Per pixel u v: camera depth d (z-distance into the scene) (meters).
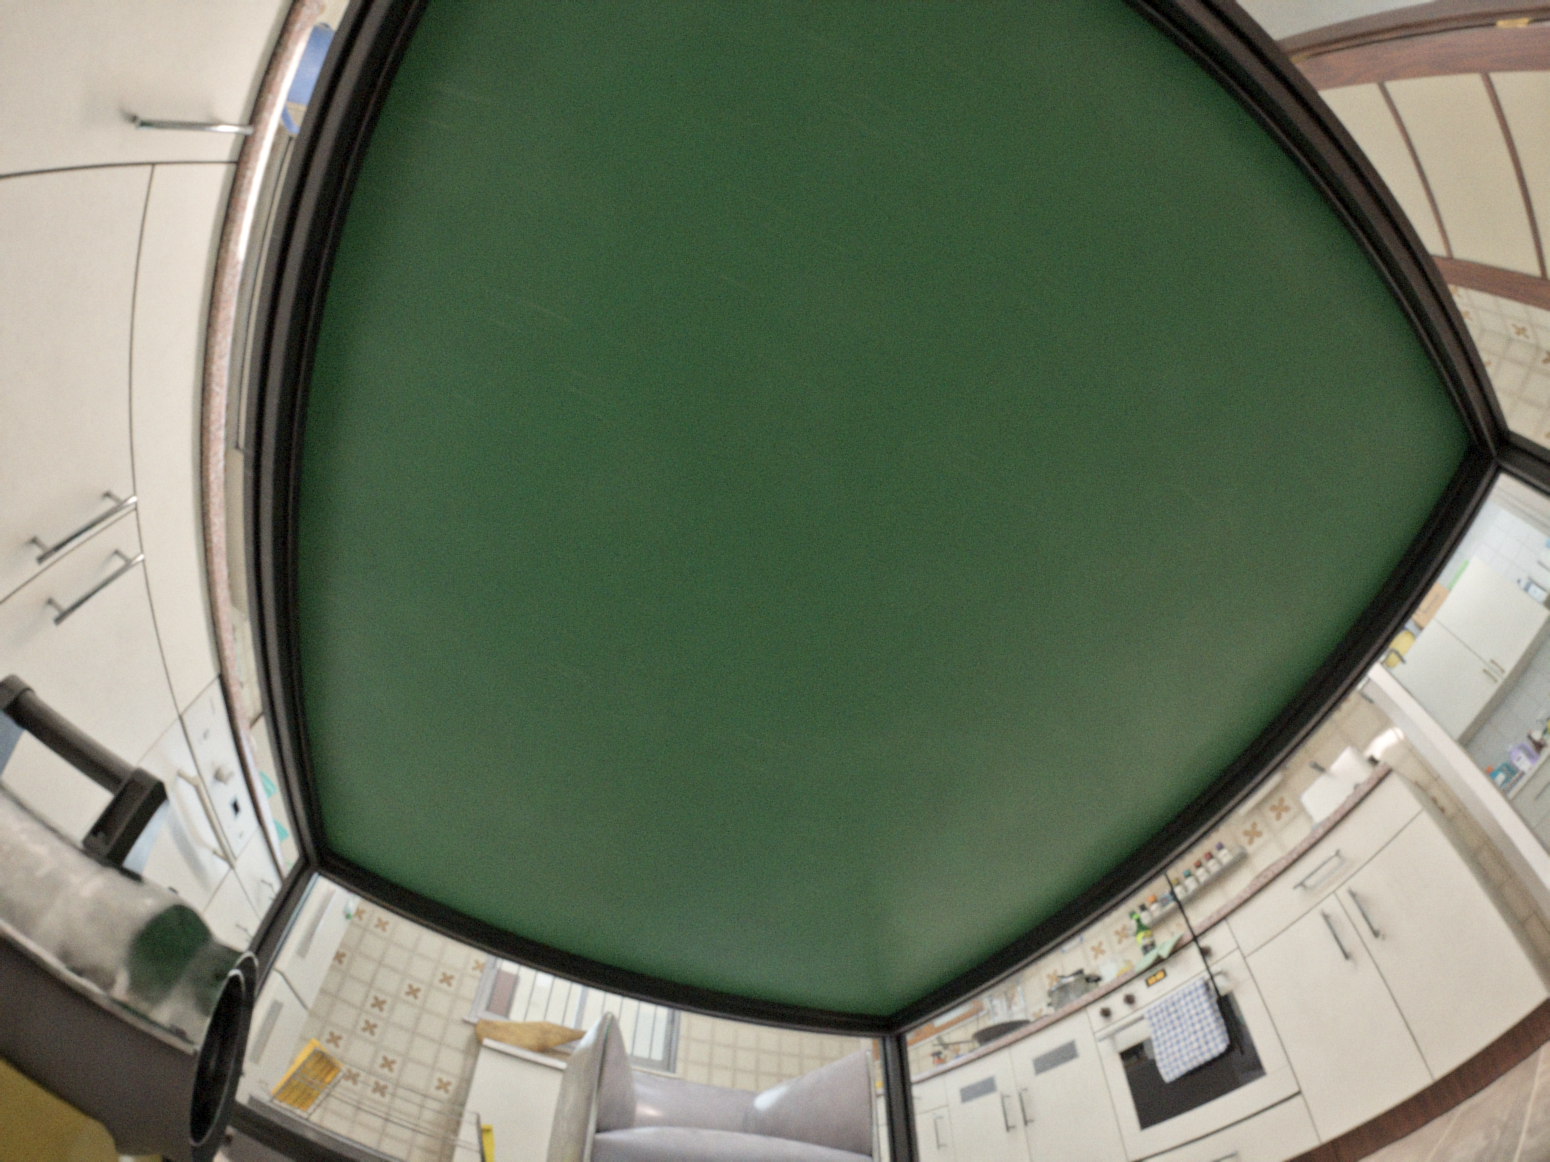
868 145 0.359
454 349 0.417
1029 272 0.401
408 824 0.716
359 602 0.529
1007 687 0.586
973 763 0.639
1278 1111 0.743
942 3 0.304
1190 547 0.513
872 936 0.841
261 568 0.467
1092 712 0.610
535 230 0.379
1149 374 0.436
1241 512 0.496
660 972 0.918
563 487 0.477
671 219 0.382
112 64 0.169
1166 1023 1.165
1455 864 0.715
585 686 0.577
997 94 0.337
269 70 0.364
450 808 0.688
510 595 0.526
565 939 0.865
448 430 0.449
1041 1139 1.270
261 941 0.573
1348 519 0.500
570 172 0.360
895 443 0.465
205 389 0.540
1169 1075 1.047
